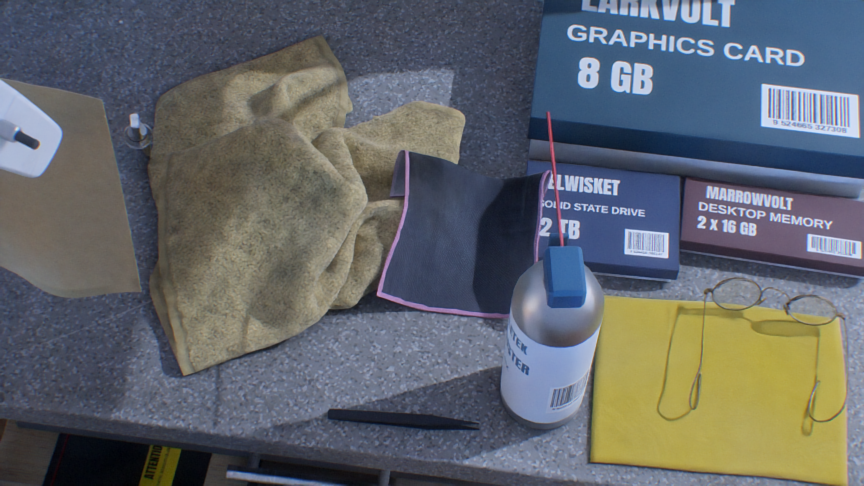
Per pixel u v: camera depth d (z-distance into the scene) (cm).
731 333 120.7
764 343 120.3
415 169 122.9
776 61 128.4
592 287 103.3
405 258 121.0
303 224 118.9
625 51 128.6
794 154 124.1
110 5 138.5
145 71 134.4
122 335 119.6
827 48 129.4
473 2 139.8
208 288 119.3
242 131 120.1
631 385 117.9
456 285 122.6
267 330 118.5
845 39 130.0
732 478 114.1
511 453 114.8
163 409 116.1
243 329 118.4
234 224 120.2
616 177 126.2
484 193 126.4
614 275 123.6
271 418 115.9
